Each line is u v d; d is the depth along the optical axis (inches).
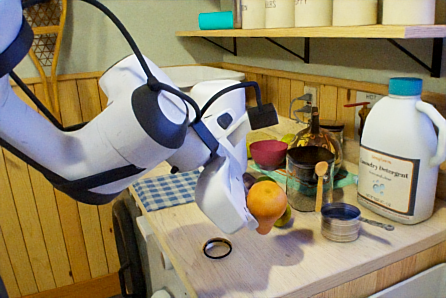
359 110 42.70
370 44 42.80
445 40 34.39
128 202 59.20
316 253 28.65
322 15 40.64
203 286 25.52
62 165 17.98
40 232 71.40
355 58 45.24
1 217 67.53
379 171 32.74
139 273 56.11
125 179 18.71
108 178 18.22
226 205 20.67
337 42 47.52
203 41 75.95
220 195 20.60
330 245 29.61
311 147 36.37
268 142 47.20
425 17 29.63
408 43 38.23
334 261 27.61
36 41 63.25
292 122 56.82
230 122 23.68
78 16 65.12
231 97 30.02
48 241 72.50
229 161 23.70
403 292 29.78
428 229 31.19
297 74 54.37
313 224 32.78
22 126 16.36
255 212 24.08
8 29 12.77
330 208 32.11
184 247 30.14
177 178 43.44
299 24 41.76
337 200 37.04
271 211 23.71
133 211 55.92
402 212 31.77
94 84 68.80
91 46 67.31
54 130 18.41
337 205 32.10
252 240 30.69
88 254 76.72
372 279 28.44
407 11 29.65
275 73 59.45
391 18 30.68
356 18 35.19
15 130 16.05
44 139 17.37
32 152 16.90
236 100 30.37
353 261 27.52
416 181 30.59
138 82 19.05
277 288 25.03
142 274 56.35
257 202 23.84
